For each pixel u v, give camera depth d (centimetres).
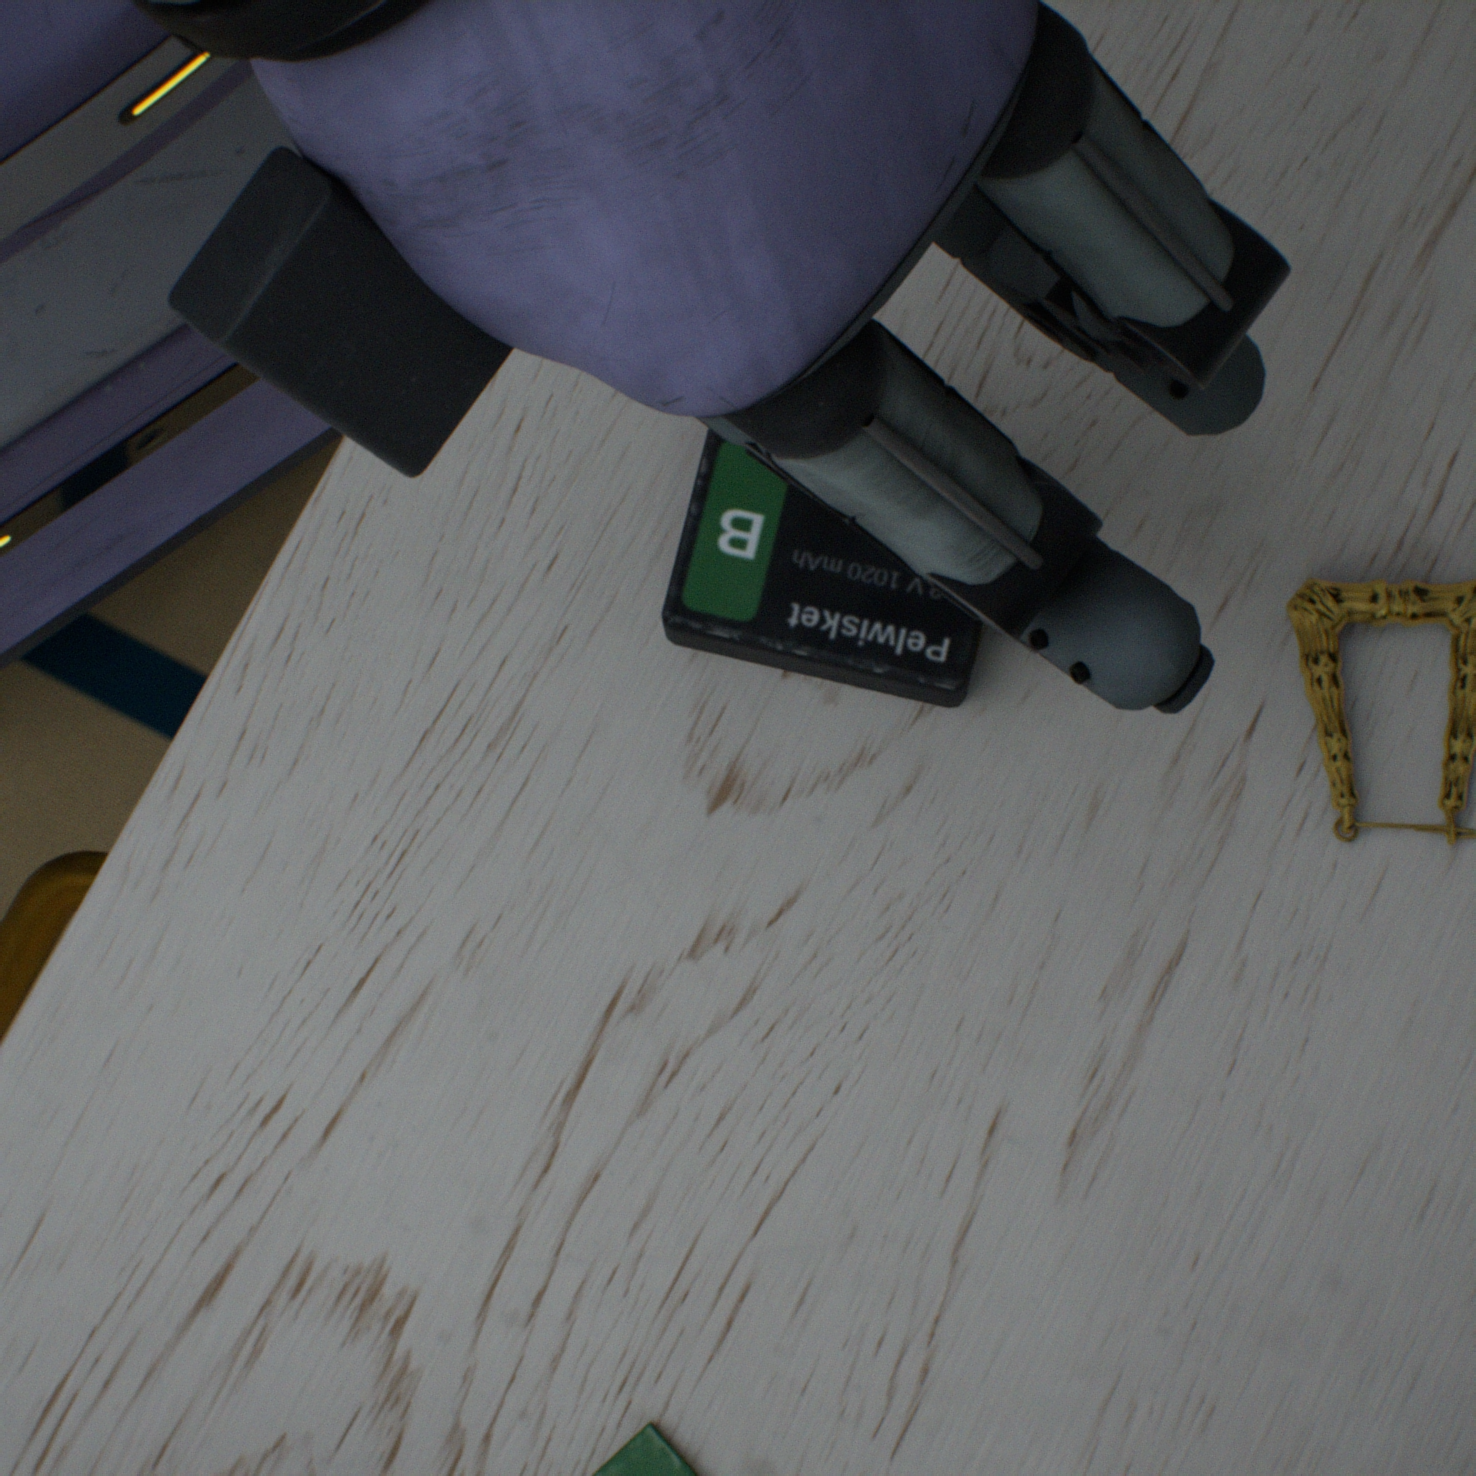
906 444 36.3
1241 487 49.6
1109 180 36.2
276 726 49.4
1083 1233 47.6
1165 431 49.8
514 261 34.3
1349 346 49.9
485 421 50.1
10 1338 47.9
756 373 34.3
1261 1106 47.9
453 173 33.6
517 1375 47.5
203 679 126.1
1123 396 49.9
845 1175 47.9
